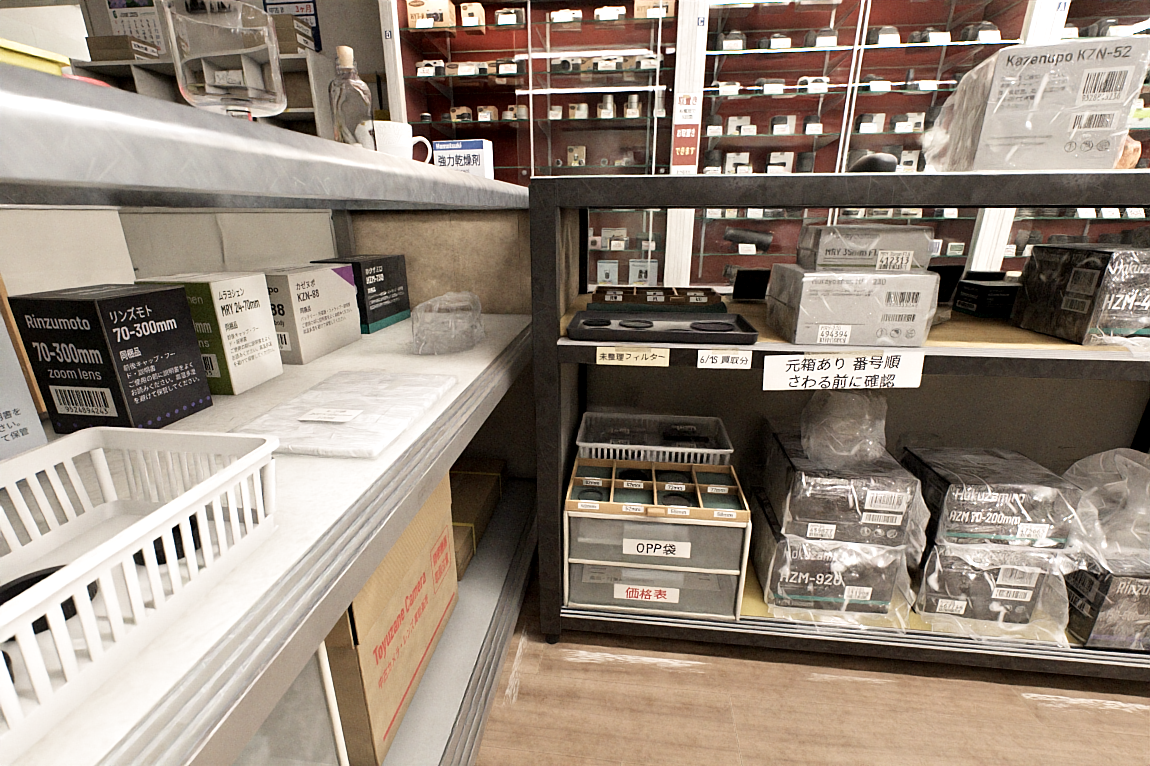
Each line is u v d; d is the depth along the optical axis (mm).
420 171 524
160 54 2850
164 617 345
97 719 284
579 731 904
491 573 1174
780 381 841
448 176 603
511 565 1207
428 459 594
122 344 616
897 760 856
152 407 657
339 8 2673
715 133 2310
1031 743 883
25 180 195
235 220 2843
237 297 790
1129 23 2293
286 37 2544
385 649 763
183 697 302
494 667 935
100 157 209
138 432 450
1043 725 914
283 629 351
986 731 904
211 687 308
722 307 1036
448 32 2363
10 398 525
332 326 1039
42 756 265
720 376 1444
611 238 2554
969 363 800
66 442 436
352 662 694
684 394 1474
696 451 1141
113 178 215
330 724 546
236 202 997
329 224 2788
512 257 1384
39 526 460
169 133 240
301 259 2871
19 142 182
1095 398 1345
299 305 934
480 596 1104
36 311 599
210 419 700
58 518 472
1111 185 701
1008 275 2415
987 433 1408
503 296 1421
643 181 769
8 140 178
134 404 634
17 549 399
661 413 1500
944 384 1379
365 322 1187
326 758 565
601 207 1315
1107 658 952
